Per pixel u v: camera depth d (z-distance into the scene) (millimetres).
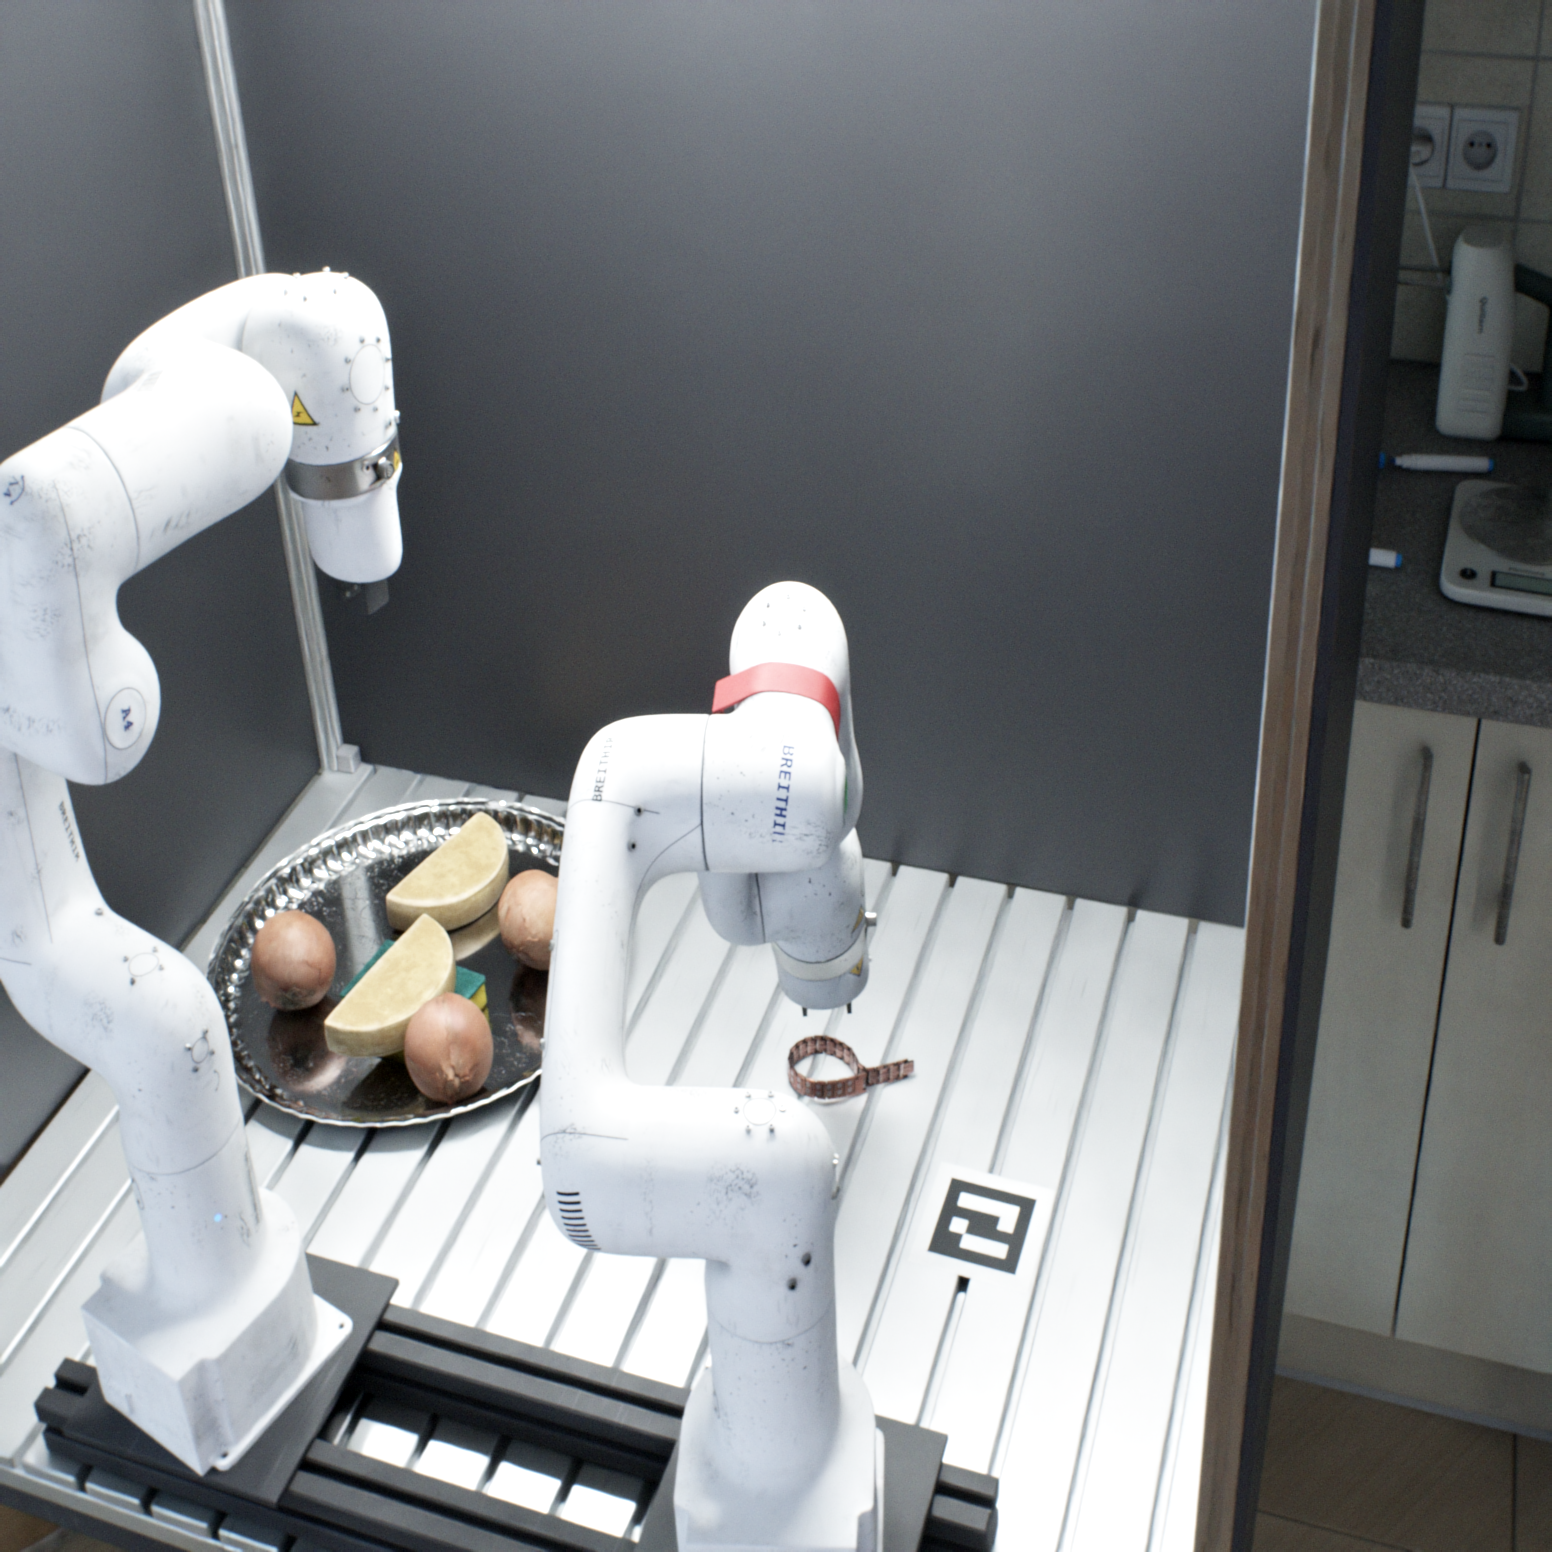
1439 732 1893
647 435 1705
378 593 1298
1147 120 1435
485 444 1769
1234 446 1523
